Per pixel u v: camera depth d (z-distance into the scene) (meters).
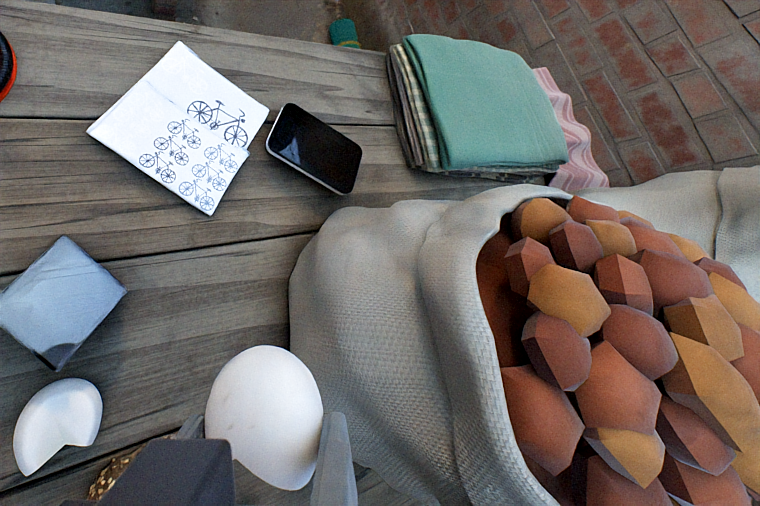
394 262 0.322
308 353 0.363
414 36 0.675
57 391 0.306
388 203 0.595
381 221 0.360
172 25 0.554
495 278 0.291
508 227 0.326
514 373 0.227
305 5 2.236
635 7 1.076
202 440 0.119
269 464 0.165
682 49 0.985
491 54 0.744
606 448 0.201
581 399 0.213
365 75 0.700
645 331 0.216
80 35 0.484
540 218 0.291
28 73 0.436
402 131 0.668
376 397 0.289
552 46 1.271
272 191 0.513
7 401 0.317
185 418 0.366
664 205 0.489
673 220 0.462
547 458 0.207
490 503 0.212
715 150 0.927
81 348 0.353
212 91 0.525
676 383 0.209
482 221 0.296
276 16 2.086
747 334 0.216
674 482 0.208
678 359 0.213
